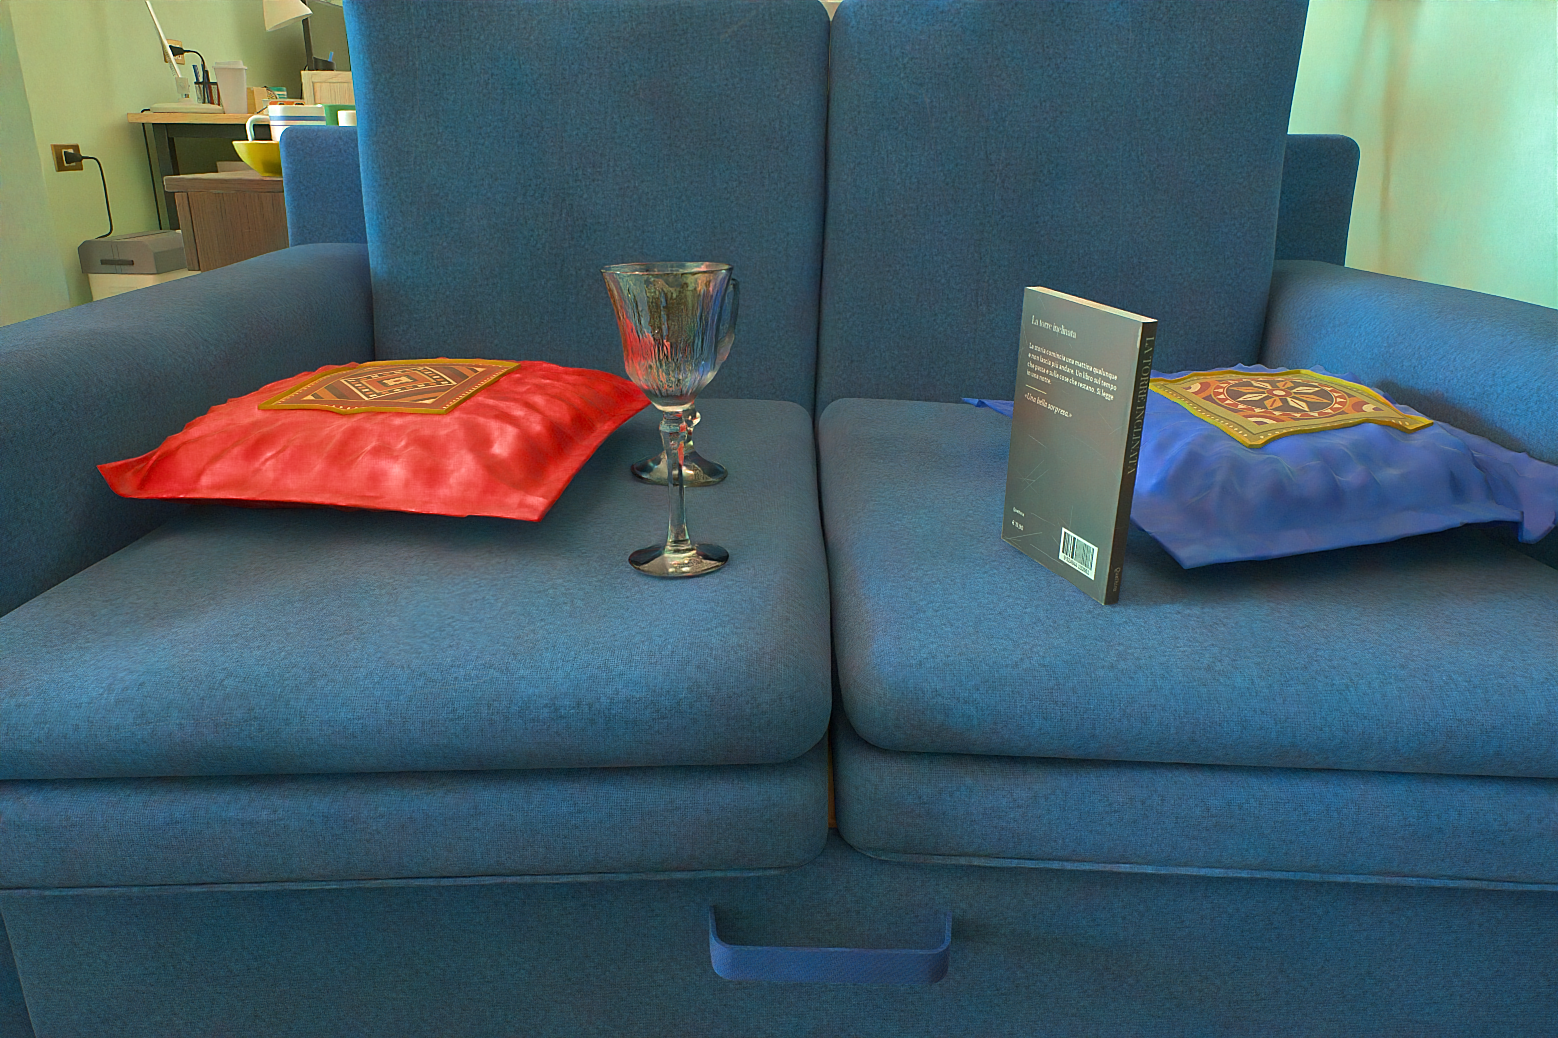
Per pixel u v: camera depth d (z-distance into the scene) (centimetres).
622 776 62.9
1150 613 67.4
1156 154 120.2
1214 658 63.3
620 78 119.8
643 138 121.7
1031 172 121.5
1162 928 68.1
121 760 58.9
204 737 58.8
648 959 69.6
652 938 69.1
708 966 69.7
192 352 93.4
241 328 102.0
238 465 78.8
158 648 62.8
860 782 64.1
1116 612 67.5
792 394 129.0
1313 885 66.9
